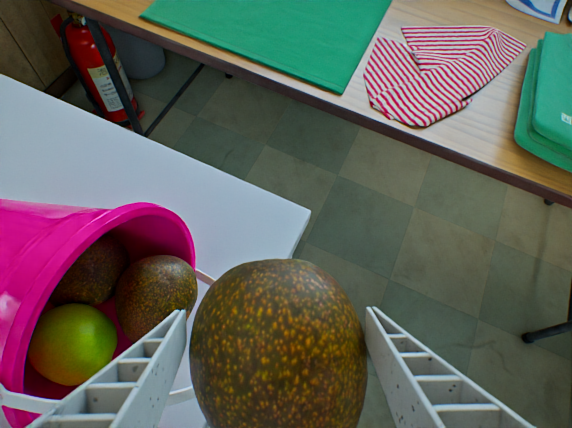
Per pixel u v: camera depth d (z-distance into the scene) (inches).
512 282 53.41
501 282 53.30
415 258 54.00
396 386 4.78
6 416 10.04
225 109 63.56
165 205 19.27
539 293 52.97
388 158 61.42
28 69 55.30
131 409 3.93
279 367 5.30
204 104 63.72
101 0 31.46
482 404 3.90
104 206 19.01
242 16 31.55
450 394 4.37
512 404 46.39
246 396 5.33
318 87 28.88
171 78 65.75
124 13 30.97
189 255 15.77
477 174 61.23
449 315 50.70
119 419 3.67
